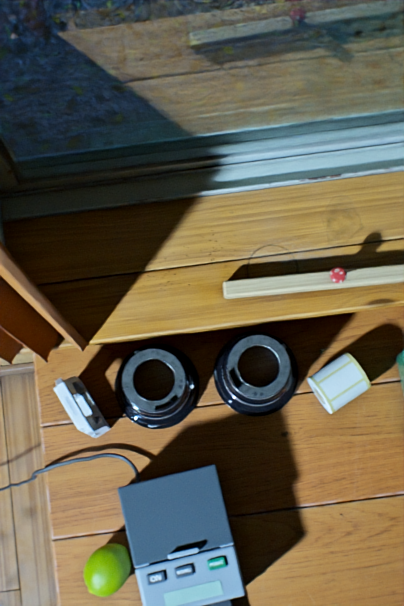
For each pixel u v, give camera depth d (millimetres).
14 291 1111
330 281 1411
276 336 1499
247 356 1501
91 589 1402
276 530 1457
